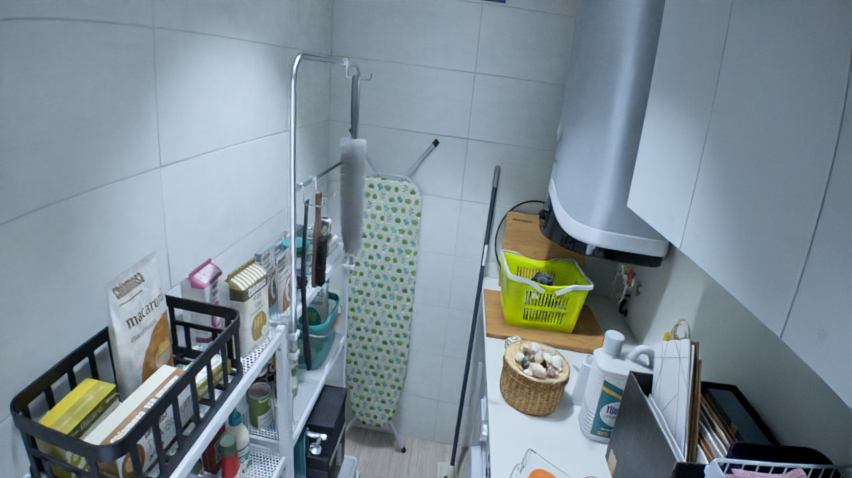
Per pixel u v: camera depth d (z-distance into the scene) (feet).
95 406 2.057
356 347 7.179
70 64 2.030
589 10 4.626
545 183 6.524
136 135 2.634
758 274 2.044
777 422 2.965
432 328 7.462
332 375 7.976
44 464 1.772
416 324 7.473
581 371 4.251
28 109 1.810
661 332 5.083
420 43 6.140
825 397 2.516
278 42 4.532
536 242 6.614
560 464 3.621
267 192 4.734
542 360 4.205
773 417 3.018
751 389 3.333
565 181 5.143
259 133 4.379
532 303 5.681
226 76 3.620
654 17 4.174
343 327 5.685
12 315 1.842
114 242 2.549
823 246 1.612
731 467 2.332
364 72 6.342
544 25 5.885
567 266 5.998
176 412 2.141
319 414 4.695
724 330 3.826
